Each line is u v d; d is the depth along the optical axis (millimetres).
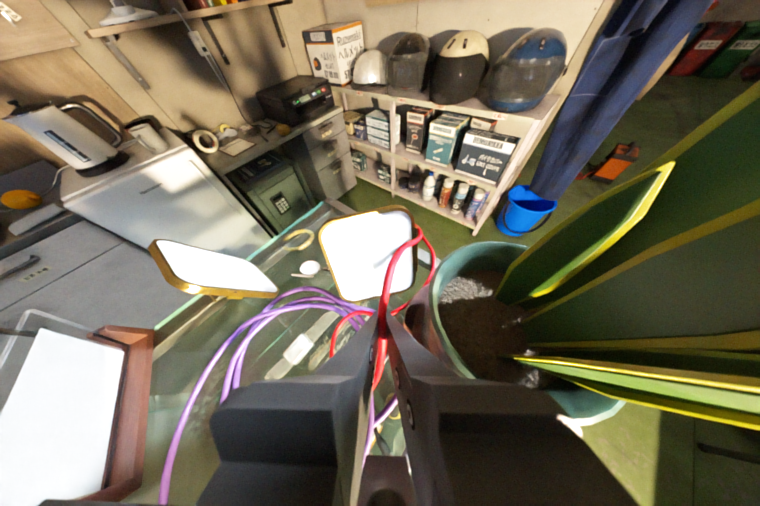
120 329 259
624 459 726
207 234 1062
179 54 974
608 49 729
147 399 241
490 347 152
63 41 748
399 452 524
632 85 705
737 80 2258
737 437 726
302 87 1129
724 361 73
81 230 755
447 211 1454
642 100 2243
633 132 1904
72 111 840
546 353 141
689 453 717
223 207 1053
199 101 1106
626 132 1918
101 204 734
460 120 1069
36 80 755
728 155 69
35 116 634
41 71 753
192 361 1116
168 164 813
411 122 1226
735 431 734
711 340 67
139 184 780
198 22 968
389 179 1681
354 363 69
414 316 260
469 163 1093
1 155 776
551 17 756
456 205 1358
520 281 146
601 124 806
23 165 820
